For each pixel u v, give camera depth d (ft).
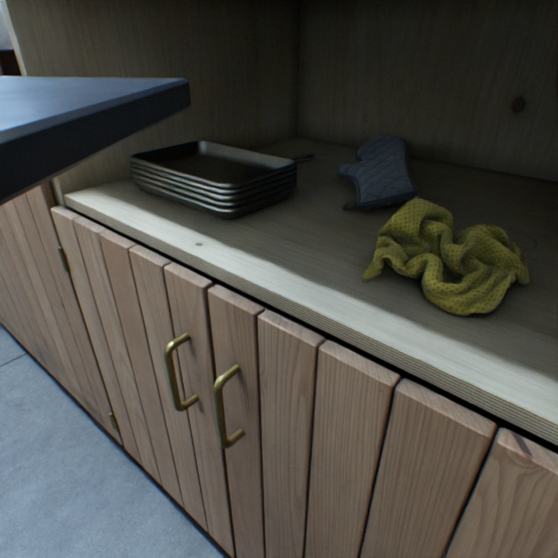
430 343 1.081
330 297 1.268
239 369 1.492
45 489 3.176
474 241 1.335
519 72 2.247
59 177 2.037
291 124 3.279
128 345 2.162
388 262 1.410
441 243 1.341
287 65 3.014
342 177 2.236
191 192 1.812
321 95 3.087
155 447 2.594
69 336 2.859
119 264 1.817
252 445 1.687
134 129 0.400
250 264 1.448
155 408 2.290
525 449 0.880
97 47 1.967
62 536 2.880
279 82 3.010
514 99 2.312
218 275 1.460
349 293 1.289
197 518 2.626
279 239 1.630
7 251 3.024
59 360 3.366
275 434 1.525
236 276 1.391
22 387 4.092
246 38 2.639
